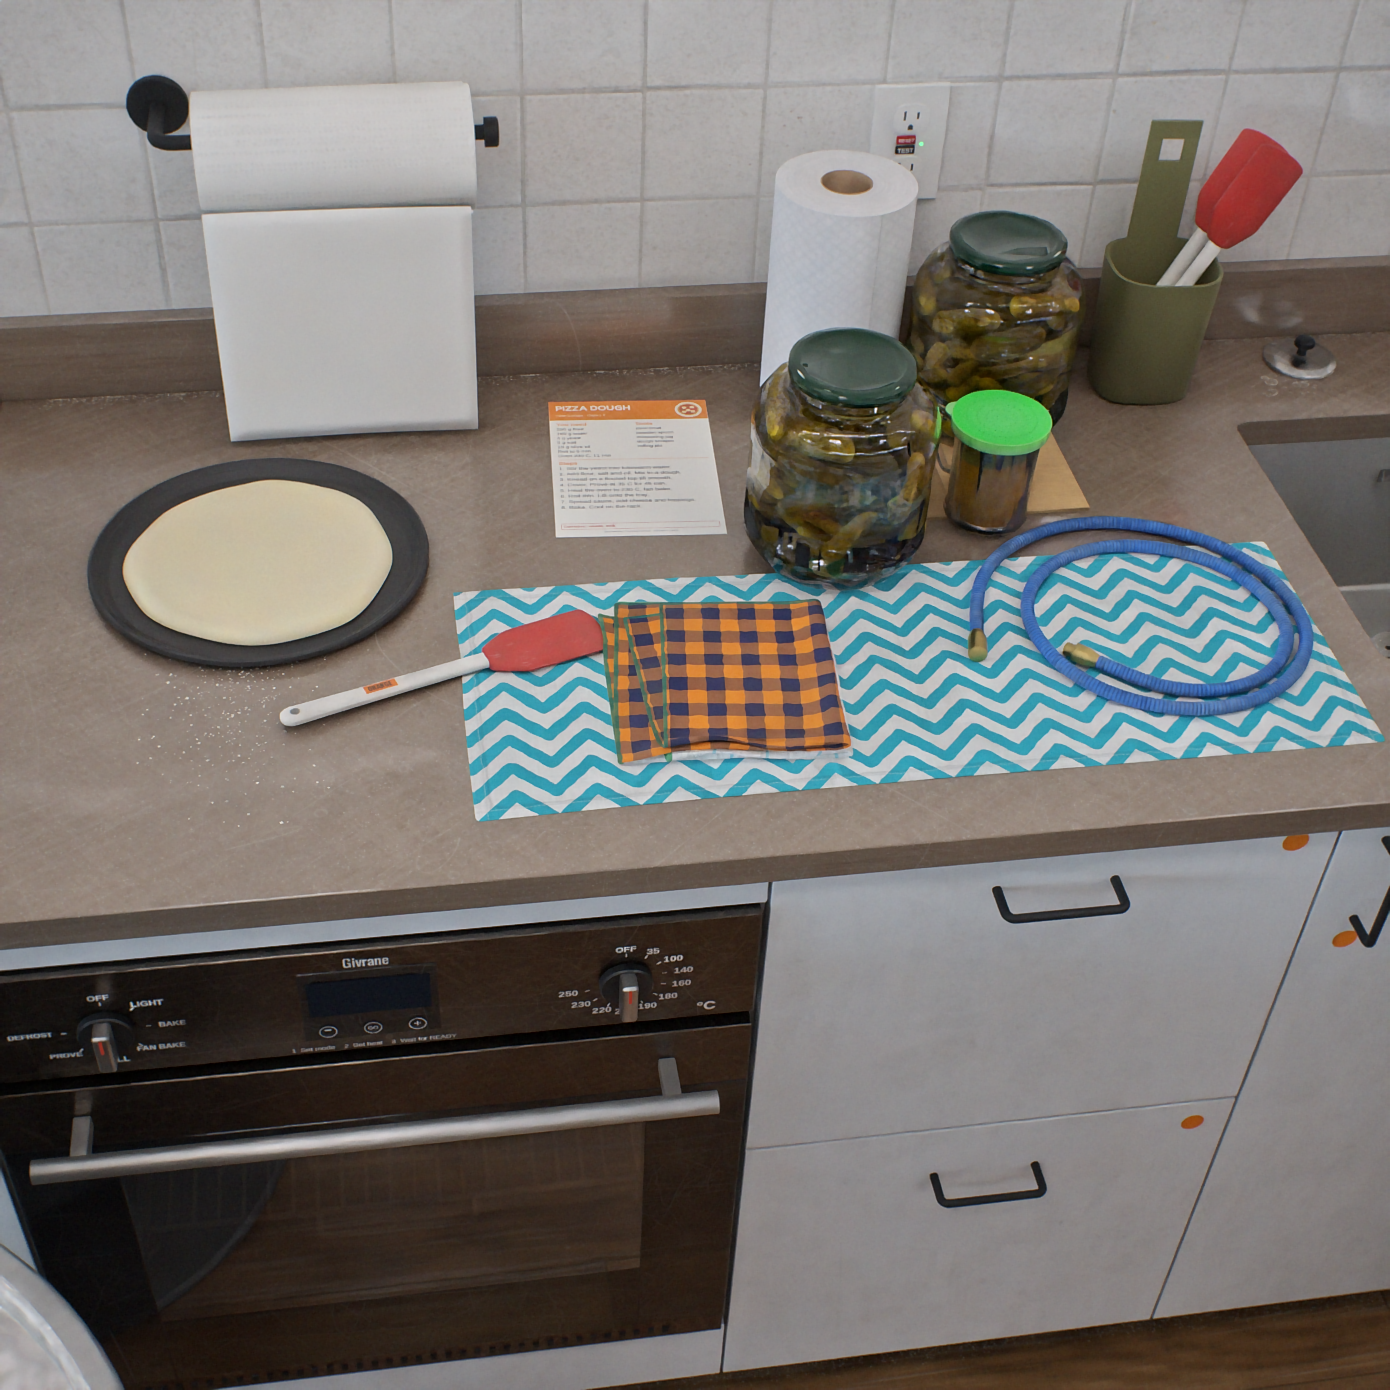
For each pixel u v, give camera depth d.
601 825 1.429
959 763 1.491
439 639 1.576
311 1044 1.506
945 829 1.440
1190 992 1.652
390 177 1.594
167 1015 1.457
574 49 1.675
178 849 1.395
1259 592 1.649
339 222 1.623
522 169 1.744
